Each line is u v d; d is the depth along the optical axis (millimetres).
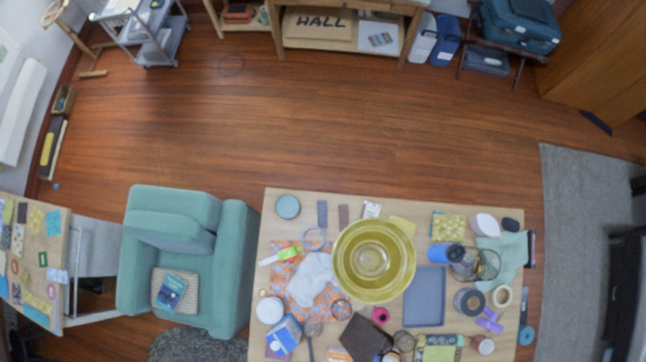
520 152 2121
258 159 2095
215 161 2091
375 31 2149
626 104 1778
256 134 2138
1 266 1025
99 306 1823
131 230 1200
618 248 1795
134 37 1825
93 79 2282
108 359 1724
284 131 2143
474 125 2168
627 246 1684
